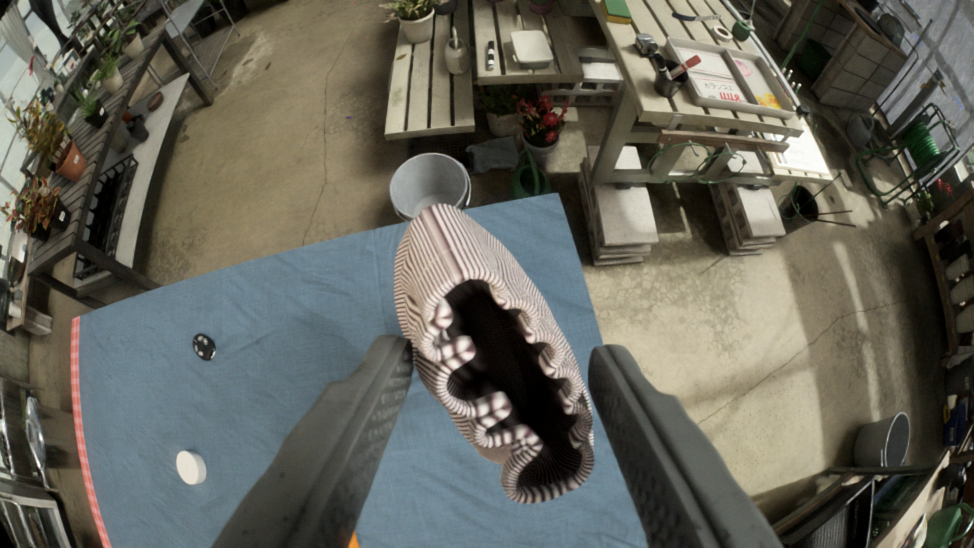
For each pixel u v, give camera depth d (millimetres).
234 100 1783
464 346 102
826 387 1229
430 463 465
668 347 1321
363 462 69
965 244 1006
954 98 830
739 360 1295
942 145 1159
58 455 736
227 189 1567
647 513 63
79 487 940
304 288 544
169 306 532
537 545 425
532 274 551
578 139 1619
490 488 454
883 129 1681
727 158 1123
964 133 843
